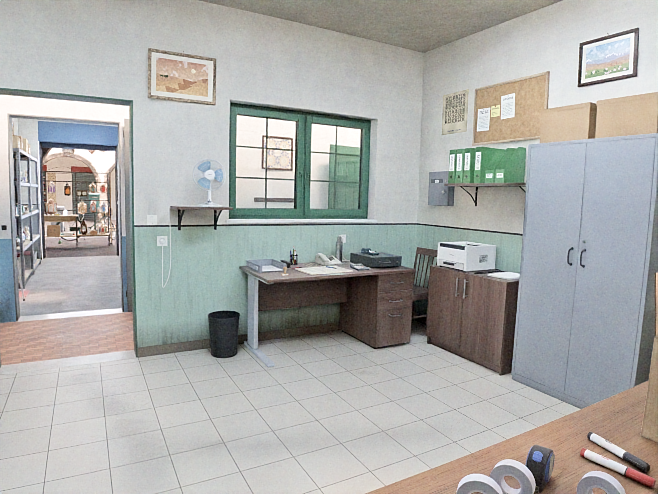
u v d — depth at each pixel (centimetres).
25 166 839.4
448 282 399.9
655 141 248.9
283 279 350.0
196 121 373.1
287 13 387.3
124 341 408.6
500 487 72.3
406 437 257.4
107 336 420.7
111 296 583.6
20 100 435.2
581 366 293.3
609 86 310.2
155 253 368.2
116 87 339.6
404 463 231.1
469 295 378.0
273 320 428.9
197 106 372.1
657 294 90.5
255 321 387.1
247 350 397.5
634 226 261.2
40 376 321.6
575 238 295.5
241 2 365.7
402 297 414.8
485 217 417.0
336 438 254.7
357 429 265.5
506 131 390.4
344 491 207.2
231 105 398.7
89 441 239.8
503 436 259.4
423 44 456.5
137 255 361.3
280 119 424.8
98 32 328.7
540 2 344.3
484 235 418.7
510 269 393.5
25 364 342.0
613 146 270.6
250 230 407.6
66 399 287.9
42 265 805.1
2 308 446.7
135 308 364.6
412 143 489.4
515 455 86.1
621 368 269.6
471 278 375.5
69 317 478.5
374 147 470.2
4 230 440.9
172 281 377.6
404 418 280.4
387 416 282.6
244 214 413.8
